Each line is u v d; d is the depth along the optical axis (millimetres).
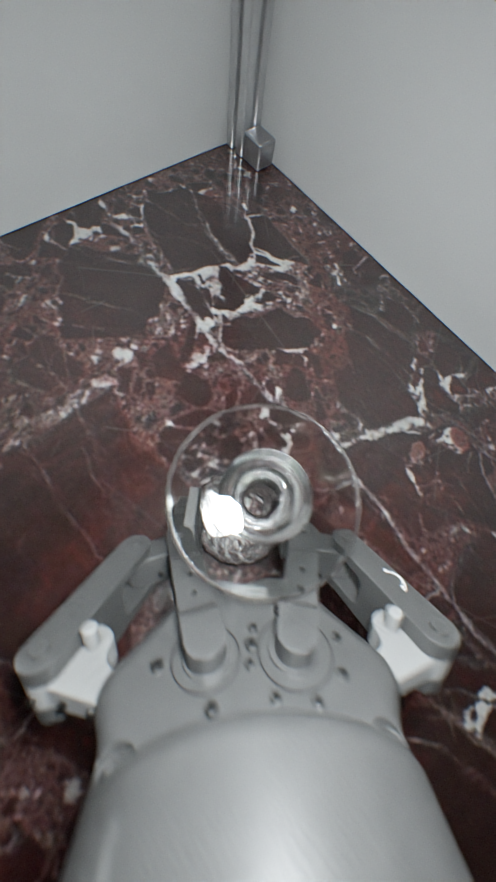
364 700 78
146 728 72
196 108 337
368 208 337
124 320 298
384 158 297
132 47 267
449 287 324
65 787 196
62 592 226
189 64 303
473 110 235
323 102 307
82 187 321
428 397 320
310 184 370
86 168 311
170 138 342
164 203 348
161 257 326
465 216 278
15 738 199
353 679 83
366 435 298
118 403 273
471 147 248
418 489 289
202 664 80
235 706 76
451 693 242
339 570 137
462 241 291
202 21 285
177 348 297
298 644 83
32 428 257
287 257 350
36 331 283
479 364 343
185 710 75
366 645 92
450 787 224
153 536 245
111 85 276
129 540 129
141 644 91
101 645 96
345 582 138
